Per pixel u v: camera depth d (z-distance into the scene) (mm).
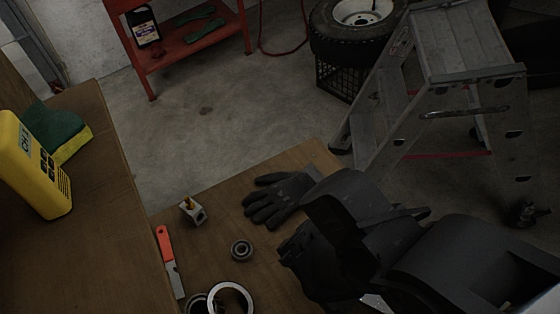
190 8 2971
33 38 2628
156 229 926
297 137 2188
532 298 264
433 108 1235
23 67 2776
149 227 399
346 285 387
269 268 807
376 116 2130
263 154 2179
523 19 2269
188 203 884
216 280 822
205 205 948
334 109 2241
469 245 273
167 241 897
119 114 2749
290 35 2775
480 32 1255
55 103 569
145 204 2187
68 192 434
